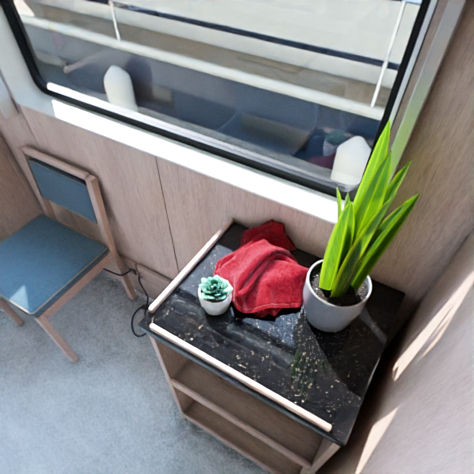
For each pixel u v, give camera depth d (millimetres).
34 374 1726
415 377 644
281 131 2798
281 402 779
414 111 617
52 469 1474
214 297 876
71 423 1587
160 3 3071
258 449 1445
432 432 439
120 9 3298
